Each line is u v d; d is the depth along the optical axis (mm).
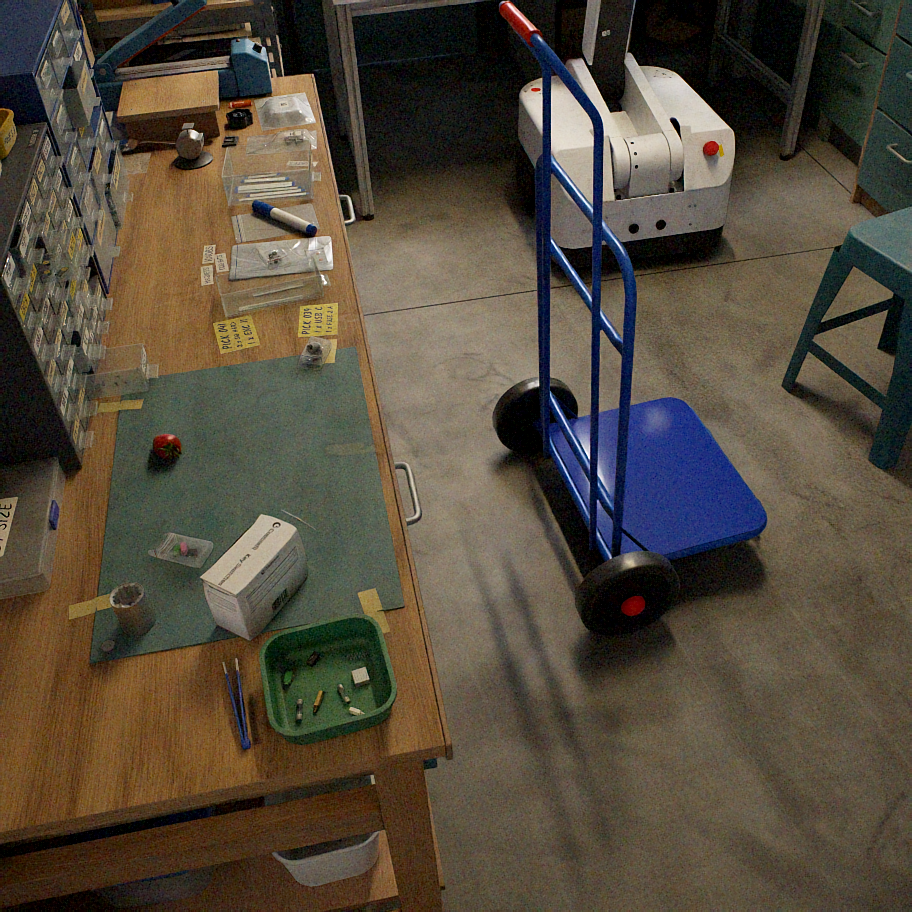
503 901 1480
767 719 1692
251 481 1043
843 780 1601
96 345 1240
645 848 1531
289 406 1137
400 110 3735
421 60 4118
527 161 2904
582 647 1824
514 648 1829
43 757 807
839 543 1988
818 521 2036
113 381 1192
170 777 787
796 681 1747
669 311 2638
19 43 1210
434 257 2907
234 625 876
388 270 2863
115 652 881
